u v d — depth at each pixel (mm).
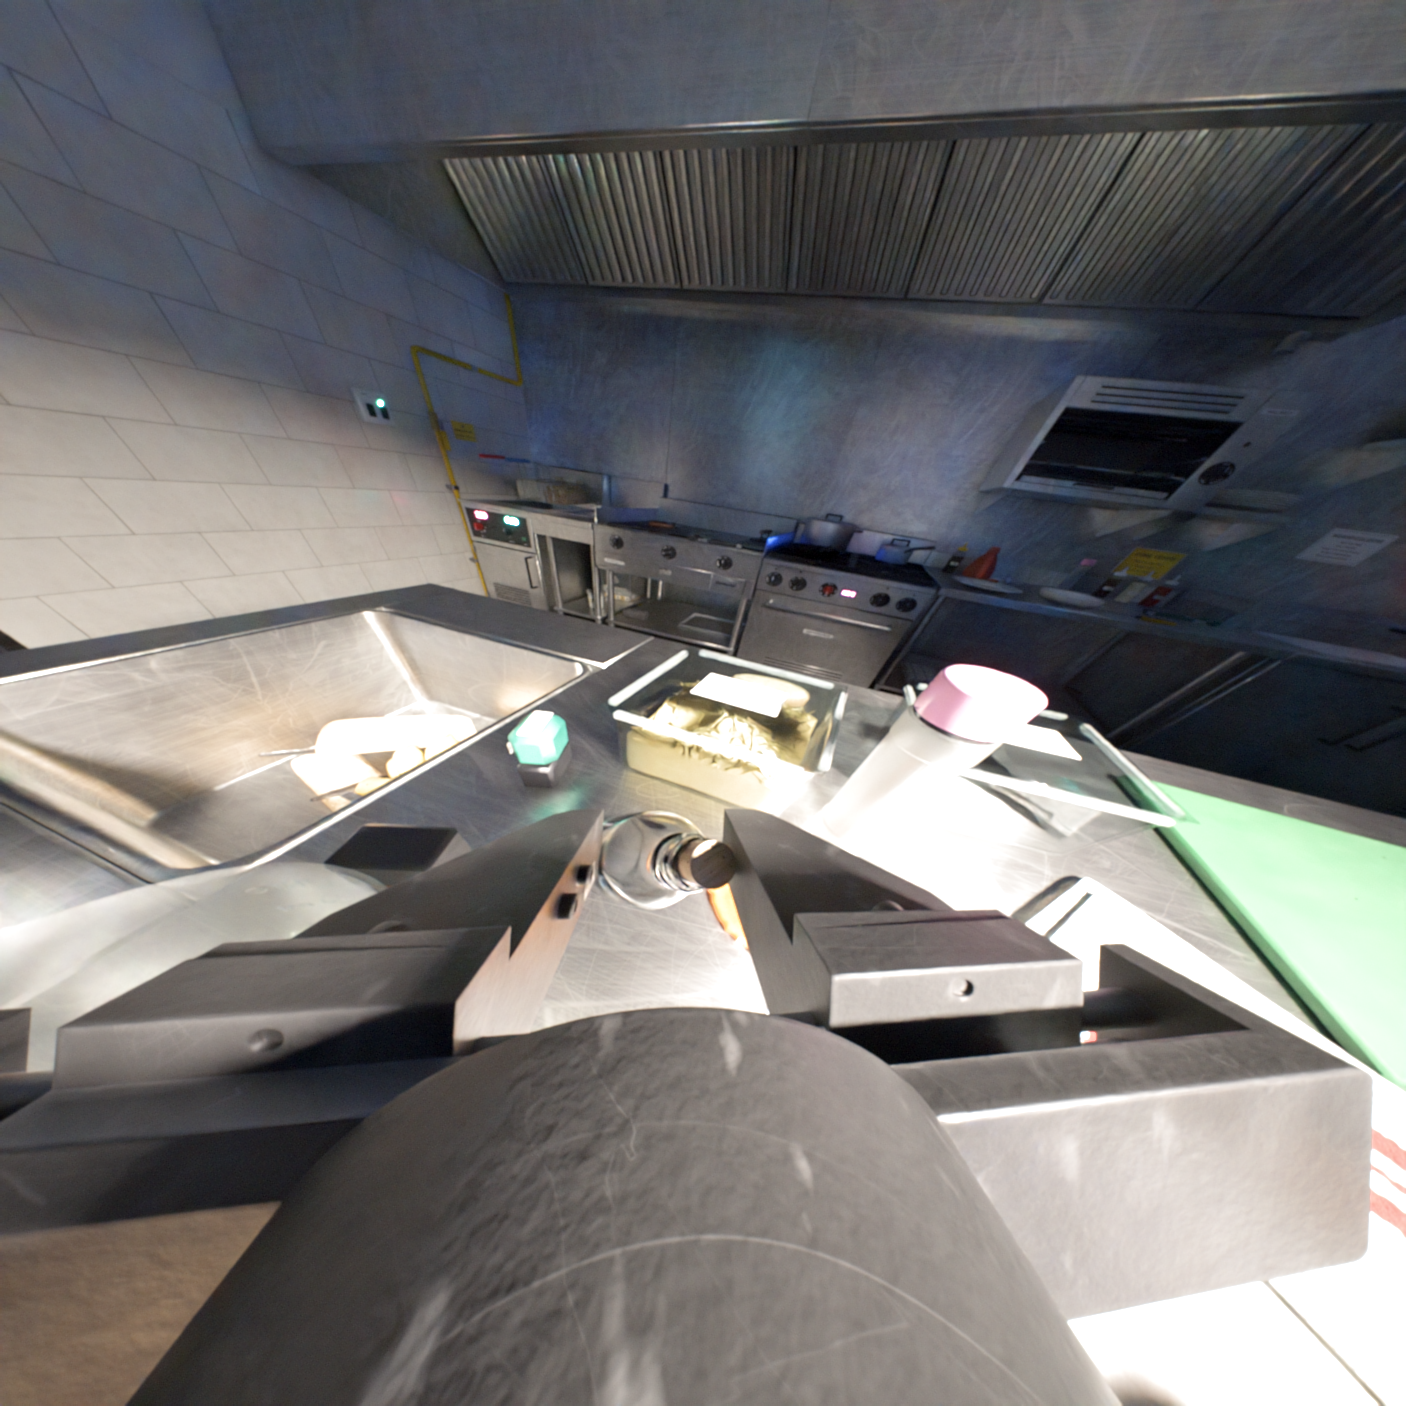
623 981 195
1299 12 581
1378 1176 158
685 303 1660
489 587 2333
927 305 1431
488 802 284
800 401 1799
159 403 1166
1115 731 1711
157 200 1034
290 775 523
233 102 1071
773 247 1386
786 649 1927
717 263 1470
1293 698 1360
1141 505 1380
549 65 838
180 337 1151
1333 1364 126
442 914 60
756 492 2129
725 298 1596
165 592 1332
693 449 2086
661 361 1870
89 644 394
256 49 968
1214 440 1258
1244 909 276
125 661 381
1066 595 1579
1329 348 1262
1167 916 274
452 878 72
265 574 1543
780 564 1631
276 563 1557
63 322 992
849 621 1652
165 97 988
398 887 68
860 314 1529
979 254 1255
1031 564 1935
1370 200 968
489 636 545
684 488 2242
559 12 789
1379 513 1460
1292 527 1558
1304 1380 123
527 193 1432
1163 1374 121
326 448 1546
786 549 1899
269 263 1237
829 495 2022
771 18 720
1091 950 230
